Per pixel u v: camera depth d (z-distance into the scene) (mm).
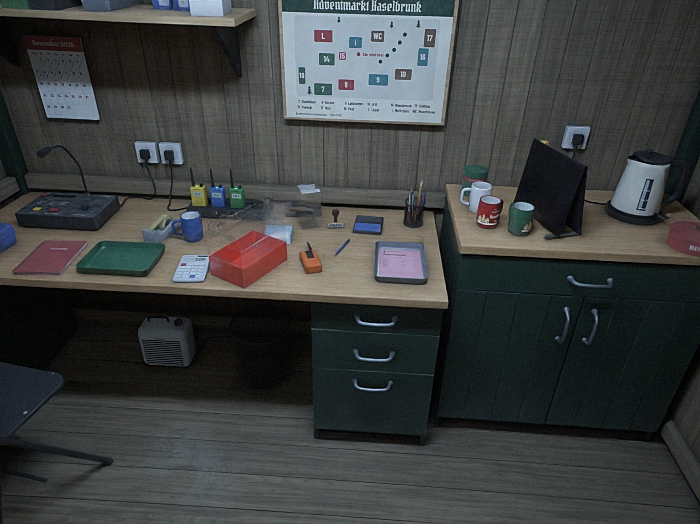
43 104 2036
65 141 2139
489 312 1784
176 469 1931
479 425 2136
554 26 1802
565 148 2020
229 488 1866
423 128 2014
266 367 2394
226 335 2590
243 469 1933
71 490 1852
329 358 1808
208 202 2098
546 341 1833
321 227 2020
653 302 1720
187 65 1948
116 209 2077
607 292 1711
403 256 1830
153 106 2039
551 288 1717
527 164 1860
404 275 1723
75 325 2579
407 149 2061
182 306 2549
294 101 1952
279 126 2046
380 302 1628
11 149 2115
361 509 1807
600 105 1928
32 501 1815
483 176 1925
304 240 1927
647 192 1750
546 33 1814
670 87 1883
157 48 1924
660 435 2108
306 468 1942
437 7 1758
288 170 2140
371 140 2055
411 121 1963
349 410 1937
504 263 1679
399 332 1728
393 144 2054
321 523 1761
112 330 2606
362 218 2088
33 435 2052
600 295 1719
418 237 1967
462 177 2108
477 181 1931
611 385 1920
